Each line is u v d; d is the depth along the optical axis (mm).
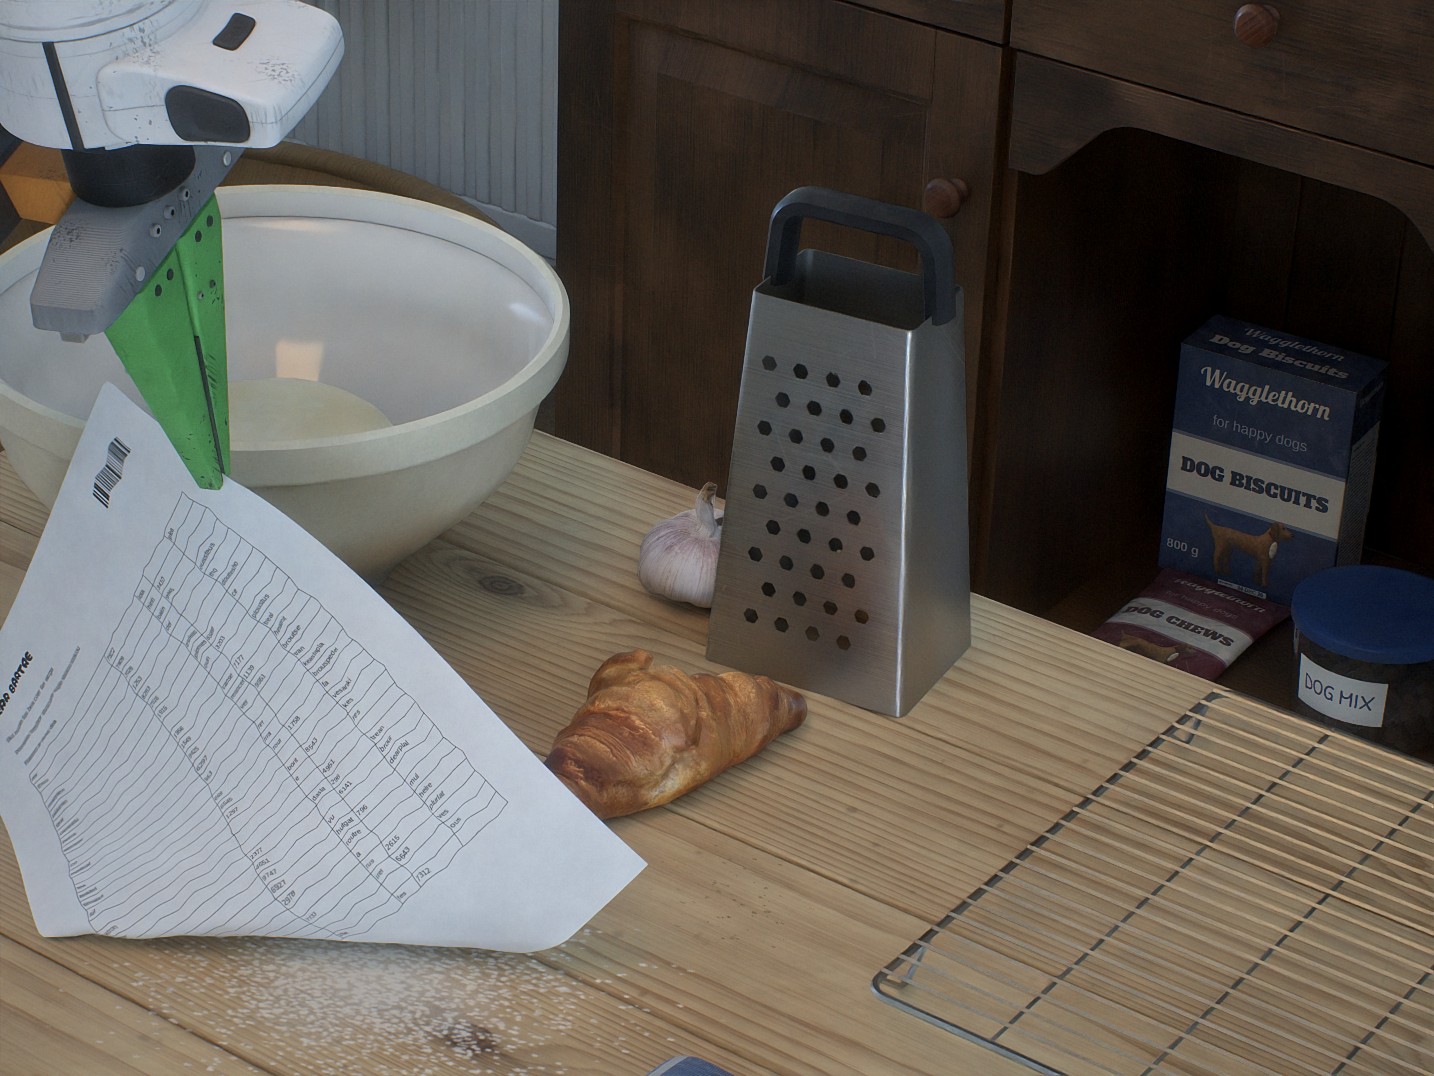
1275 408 3112
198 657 1471
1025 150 2827
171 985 1436
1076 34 2753
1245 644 3105
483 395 1604
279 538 1441
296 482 1565
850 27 2882
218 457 1429
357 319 1810
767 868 1521
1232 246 3252
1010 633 1701
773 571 1634
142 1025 1412
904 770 1592
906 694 1629
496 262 1767
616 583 1732
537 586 1727
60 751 1523
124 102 1271
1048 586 3155
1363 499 3164
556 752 1536
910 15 2841
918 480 1590
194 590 1463
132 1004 1424
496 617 1700
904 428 1572
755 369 1598
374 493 1594
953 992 1447
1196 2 2677
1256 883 1486
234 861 1442
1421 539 3251
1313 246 3199
